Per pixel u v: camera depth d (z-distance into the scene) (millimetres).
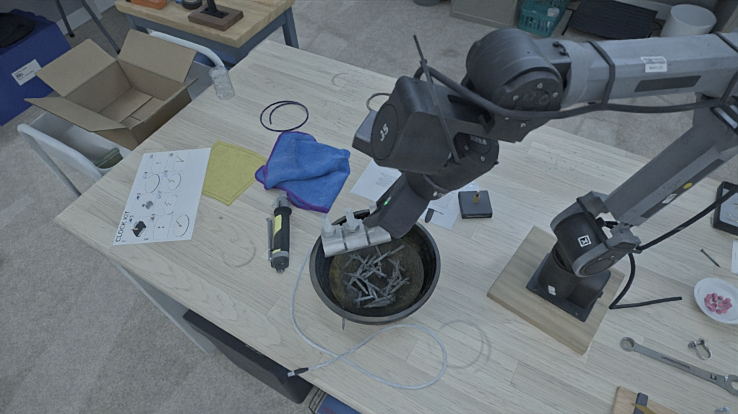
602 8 2430
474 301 720
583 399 621
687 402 610
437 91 372
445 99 368
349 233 593
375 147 394
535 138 939
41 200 1913
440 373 648
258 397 1374
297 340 694
